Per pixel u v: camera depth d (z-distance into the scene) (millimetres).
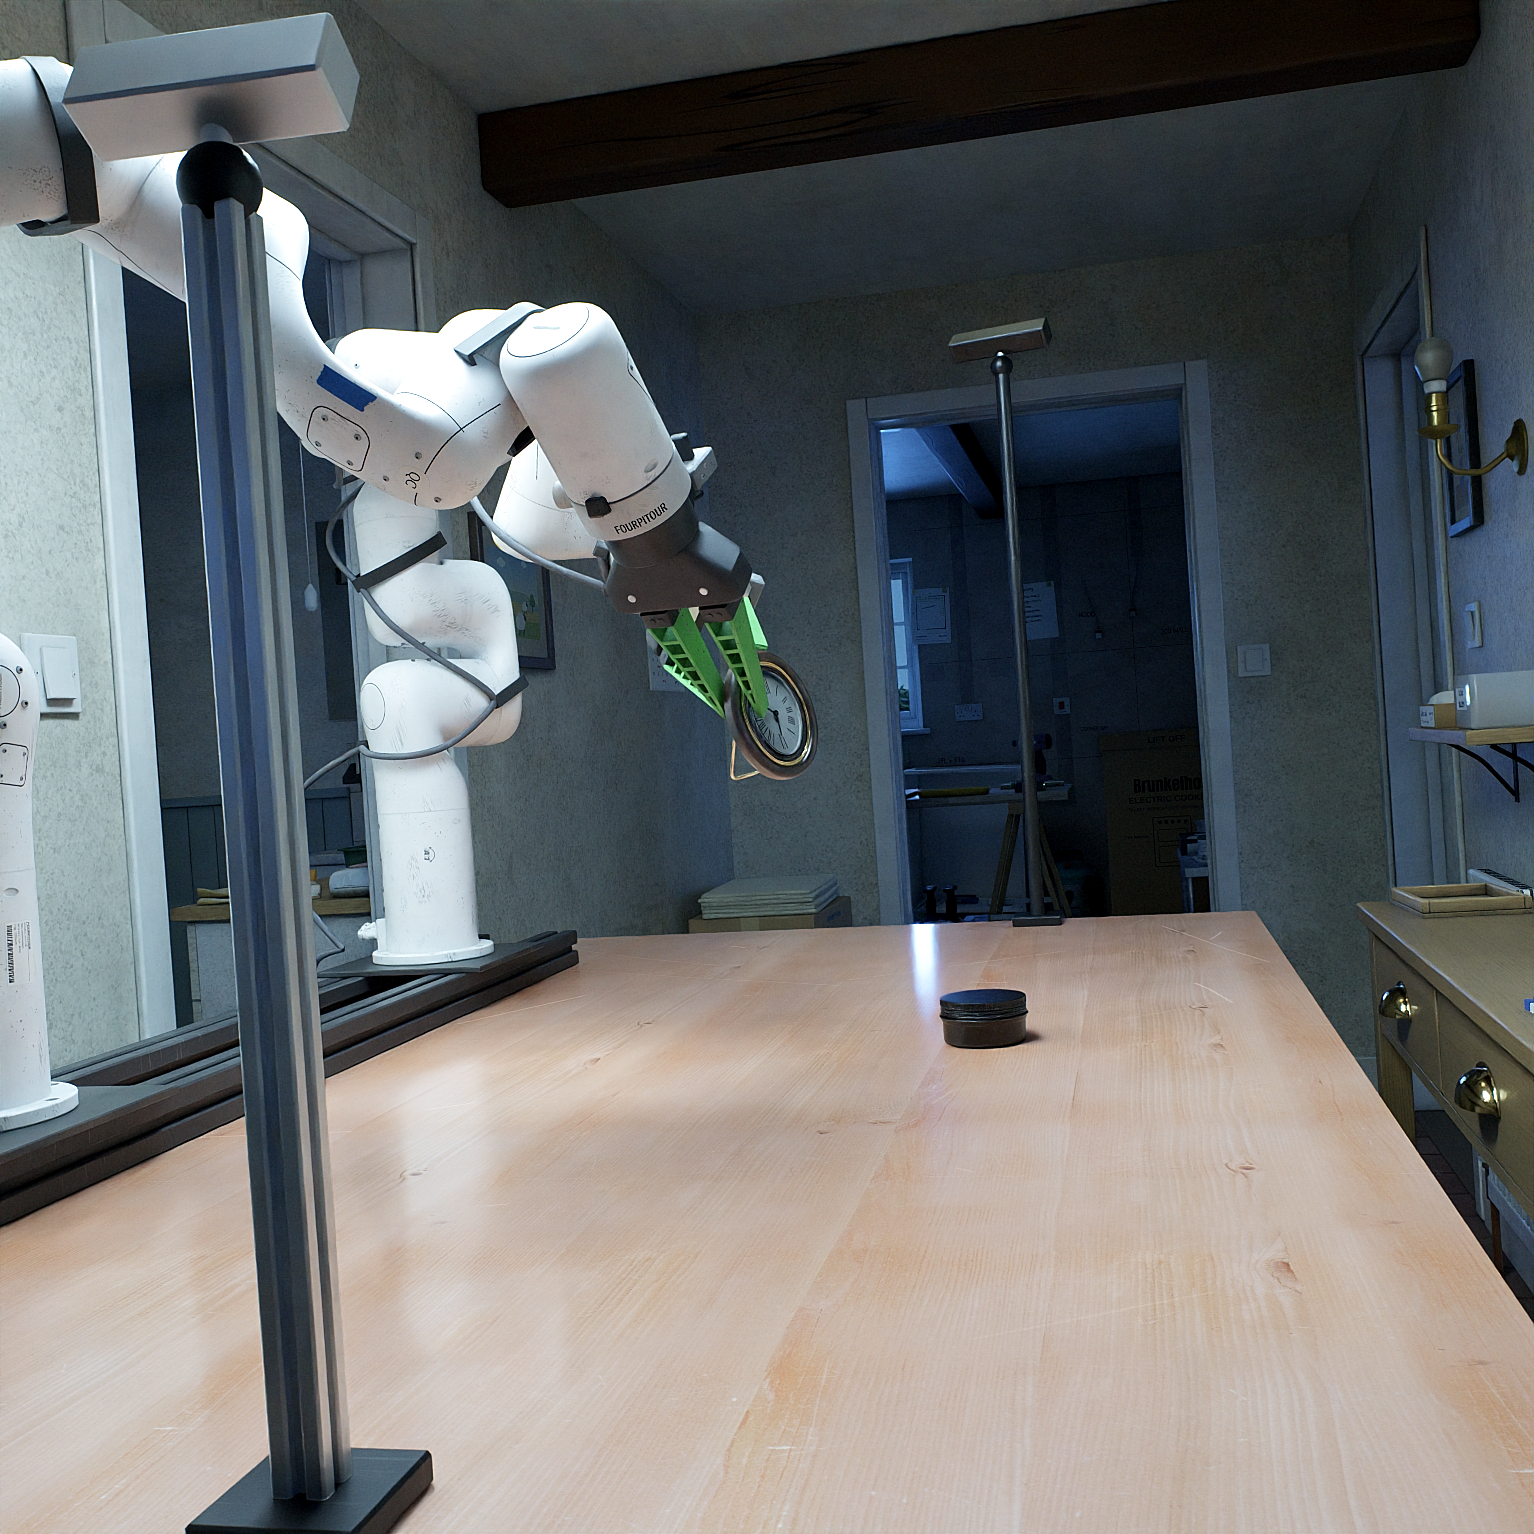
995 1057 1206
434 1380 651
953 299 4477
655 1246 806
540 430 960
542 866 3162
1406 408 4101
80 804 1788
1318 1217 781
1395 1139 909
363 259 2753
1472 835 3168
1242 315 4308
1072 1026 1307
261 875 528
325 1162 538
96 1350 711
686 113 2974
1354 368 4190
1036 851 1978
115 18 1923
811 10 2733
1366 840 4273
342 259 2738
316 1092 536
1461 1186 3490
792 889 3987
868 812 4568
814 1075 1186
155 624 5055
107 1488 571
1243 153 3584
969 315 4468
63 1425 630
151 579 5054
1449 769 3282
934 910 6783
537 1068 1283
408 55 2783
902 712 8799
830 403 4561
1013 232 4048
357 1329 716
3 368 1709
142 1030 1860
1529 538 2581
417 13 2647
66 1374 685
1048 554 8418
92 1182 1004
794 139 2932
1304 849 4308
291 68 508
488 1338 694
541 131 3038
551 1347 678
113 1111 1006
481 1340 692
